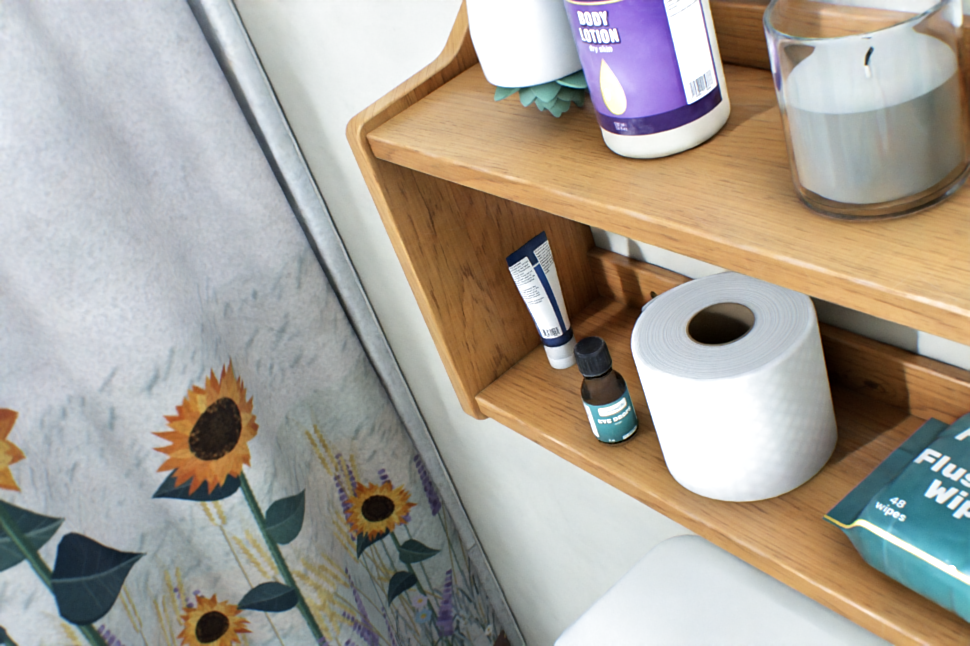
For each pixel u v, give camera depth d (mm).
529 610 1702
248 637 1460
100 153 1171
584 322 926
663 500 740
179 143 1251
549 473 1312
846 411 750
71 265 1160
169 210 1277
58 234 1143
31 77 1097
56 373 1236
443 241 832
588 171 620
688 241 547
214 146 1251
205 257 1318
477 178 675
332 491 1500
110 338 1206
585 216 606
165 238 1264
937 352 695
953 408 694
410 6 937
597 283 941
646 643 981
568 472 1265
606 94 593
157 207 1262
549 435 827
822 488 704
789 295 702
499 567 1691
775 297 705
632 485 762
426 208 814
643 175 597
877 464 705
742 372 658
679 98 581
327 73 1139
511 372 903
